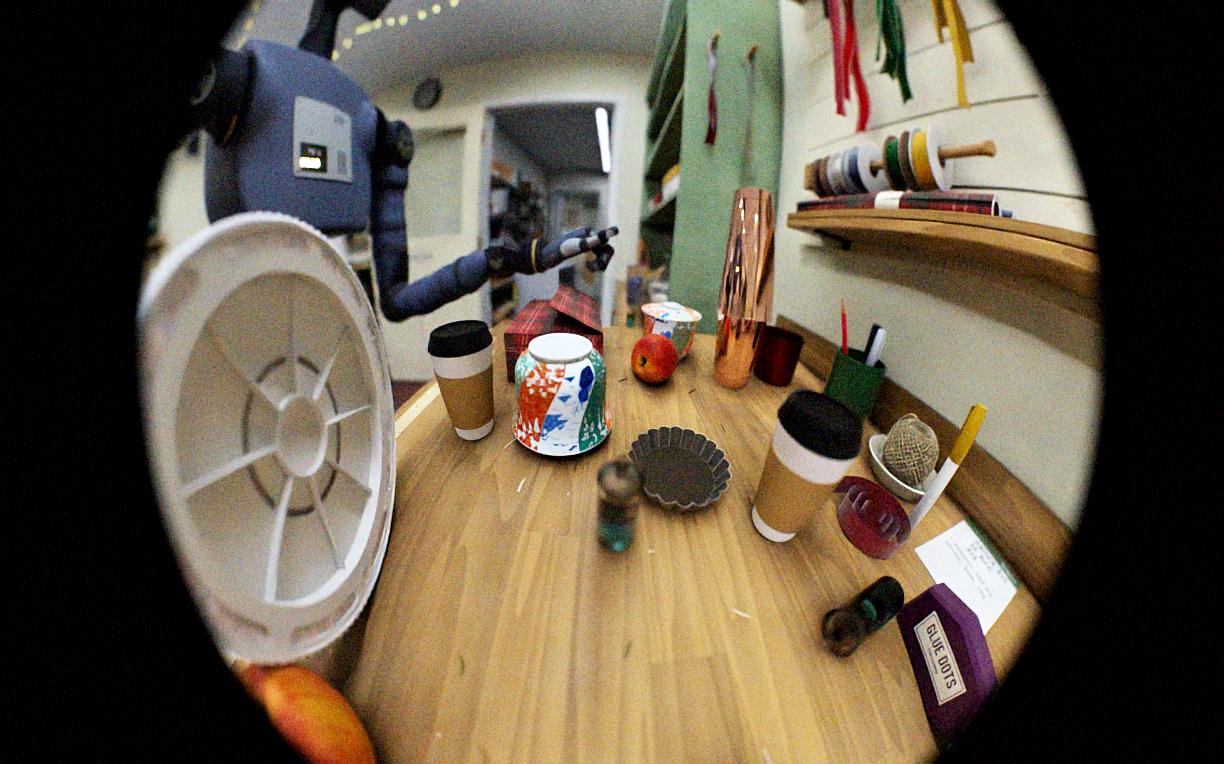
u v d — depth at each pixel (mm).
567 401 220
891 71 154
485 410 239
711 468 241
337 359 113
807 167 383
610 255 458
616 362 451
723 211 636
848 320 399
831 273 444
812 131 419
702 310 728
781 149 570
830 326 451
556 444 229
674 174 824
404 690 51
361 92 226
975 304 147
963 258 148
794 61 428
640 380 400
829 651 80
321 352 97
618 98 1460
